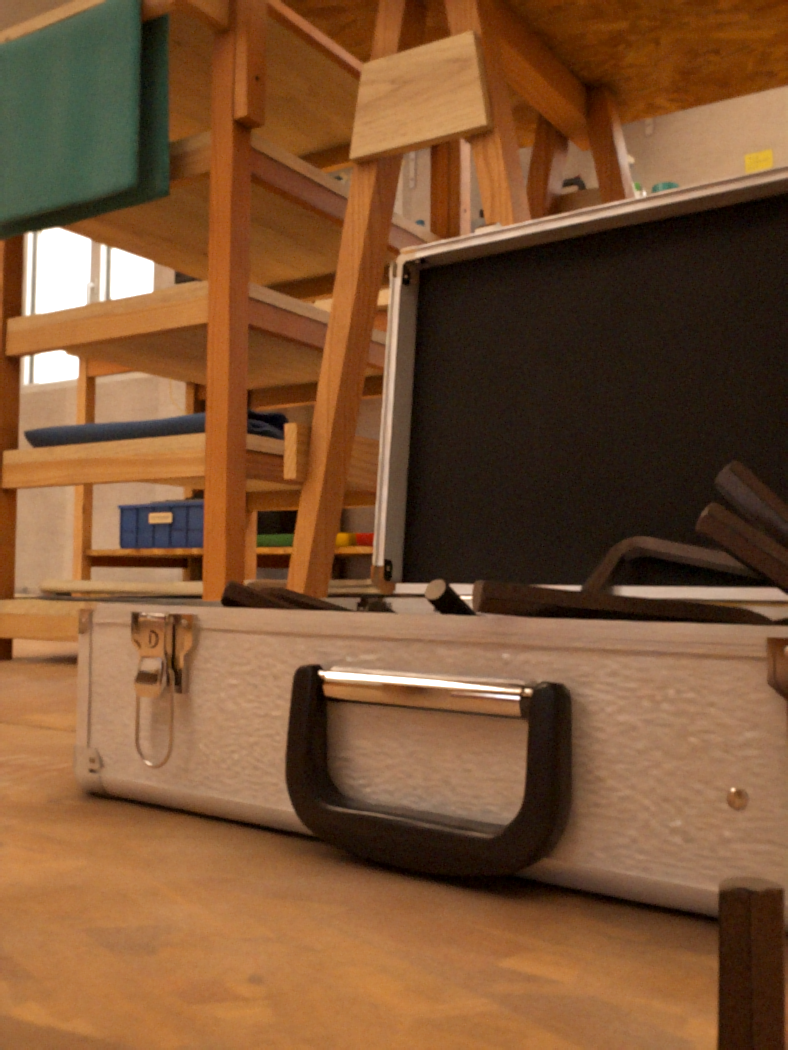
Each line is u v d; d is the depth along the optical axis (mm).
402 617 423
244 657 473
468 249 761
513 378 741
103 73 1200
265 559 3324
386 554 764
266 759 462
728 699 342
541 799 363
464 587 716
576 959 314
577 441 703
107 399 4362
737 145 3004
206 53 1447
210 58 1461
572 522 697
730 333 650
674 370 669
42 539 4537
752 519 388
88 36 1215
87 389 3565
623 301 697
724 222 663
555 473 710
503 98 1056
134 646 513
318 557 1136
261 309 1238
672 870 351
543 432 720
